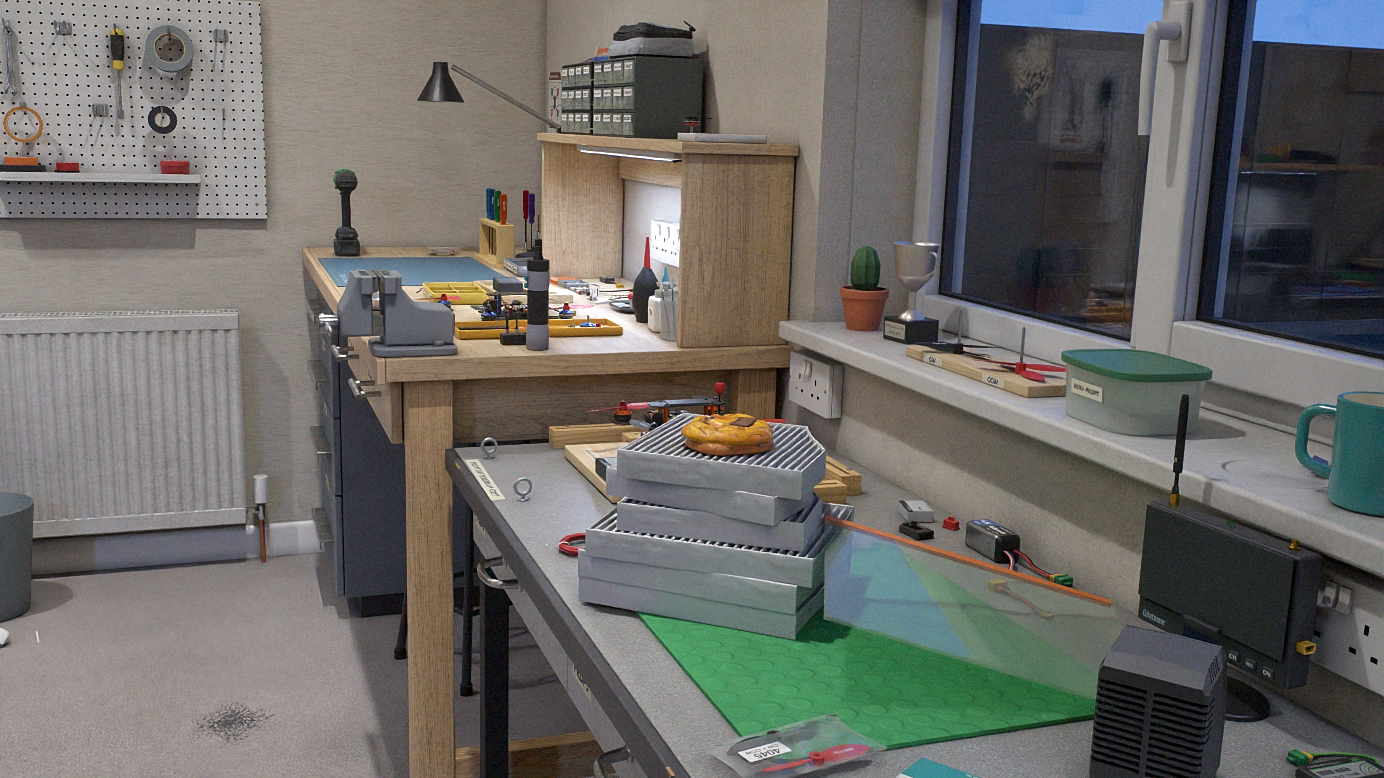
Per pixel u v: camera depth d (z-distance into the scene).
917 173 2.157
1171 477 1.276
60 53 3.352
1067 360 1.470
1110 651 1.005
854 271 2.069
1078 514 1.499
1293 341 1.427
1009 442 1.626
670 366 2.156
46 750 2.605
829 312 2.159
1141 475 1.318
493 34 3.734
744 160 2.152
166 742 2.653
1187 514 1.208
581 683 1.404
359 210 3.702
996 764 1.064
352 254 3.447
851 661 1.250
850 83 2.093
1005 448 1.634
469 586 2.896
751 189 2.166
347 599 3.468
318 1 3.559
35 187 3.391
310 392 3.752
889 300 2.190
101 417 3.485
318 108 3.612
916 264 1.939
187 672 2.987
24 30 3.315
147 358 3.495
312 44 3.574
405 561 3.346
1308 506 1.144
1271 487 1.203
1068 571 1.521
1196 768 0.971
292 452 3.768
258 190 3.579
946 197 2.130
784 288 2.222
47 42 3.337
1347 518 1.110
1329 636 1.127
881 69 2.103
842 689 1.187
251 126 3.541
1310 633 1.112
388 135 3.689
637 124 2.510
